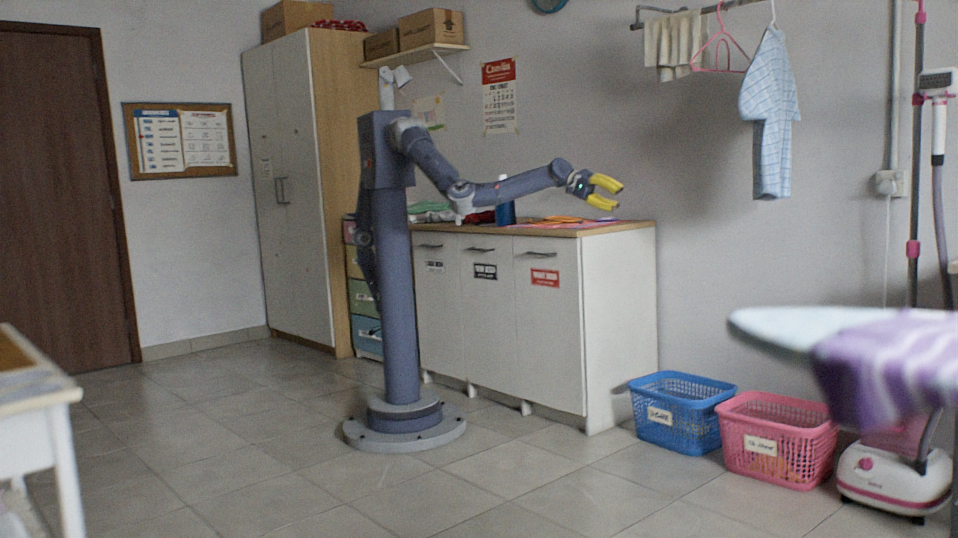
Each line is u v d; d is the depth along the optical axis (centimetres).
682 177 301.8
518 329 317.7
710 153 290.2
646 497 239.5
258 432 322.3
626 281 304.0
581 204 347.0
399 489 255.8
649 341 317.8
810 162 259.9
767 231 276.0
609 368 301.0
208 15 477.7
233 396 379.2
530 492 247.9
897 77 232.9
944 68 203.8
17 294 419.5
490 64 382.9
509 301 319.8
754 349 96.5
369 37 429.2
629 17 311.4
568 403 299.8
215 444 310.2
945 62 223.7
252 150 495.3
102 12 437.0
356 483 262.8
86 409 370.4
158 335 472.2
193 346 486.6
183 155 473.1
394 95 455.5
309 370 422.9
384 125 281.4
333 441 306.2
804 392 273.3
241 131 497.9
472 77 395.7
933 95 208.2
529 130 367.4
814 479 237.5
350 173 441.3
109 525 240.3
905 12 230.2
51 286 430.4
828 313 104.2
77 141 433.6
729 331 104.2
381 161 282.6
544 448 286.1
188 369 440.5
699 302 303.6
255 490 261.5
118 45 444.0
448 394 362.7
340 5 490.4
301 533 227.7
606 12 320.4
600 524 223.2
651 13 302.6
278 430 323.5
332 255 437.5
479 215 345.1
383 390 375.6
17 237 417.4
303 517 238.5
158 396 386.7
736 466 252.8
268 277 503.4
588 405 293.9
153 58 457.6
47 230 426.9
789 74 246.4
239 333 506.8
